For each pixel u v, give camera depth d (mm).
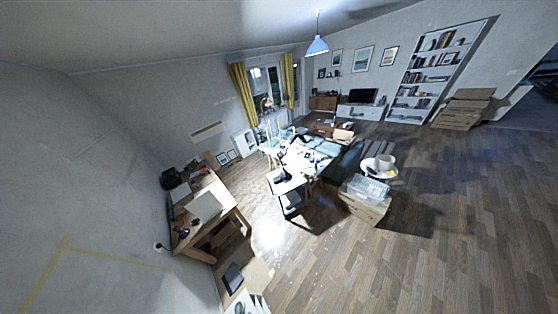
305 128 4182
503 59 2205
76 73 1599
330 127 3192
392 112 3669
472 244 1323
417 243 1415
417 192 1865
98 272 638
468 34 2294
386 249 1426
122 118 2008
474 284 1122
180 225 1380
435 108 3060
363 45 3389
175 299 915
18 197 562
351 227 1671
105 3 685
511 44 2098
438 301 1089
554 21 1820
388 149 2649
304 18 1742
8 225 492
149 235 1086
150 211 1304
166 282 940
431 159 2286
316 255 1509
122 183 1205
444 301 1083
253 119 3420
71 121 1139
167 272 1005
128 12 795
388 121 3643
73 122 1153
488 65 2327
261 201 2292
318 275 1367
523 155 1997
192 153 2914
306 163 1792
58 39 888
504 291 1064
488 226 1410
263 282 1410
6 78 864
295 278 1384
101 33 942
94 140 1247
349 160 1895
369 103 3911
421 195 1819
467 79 2553
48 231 576
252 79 3346
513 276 1114
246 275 1488
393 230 1554
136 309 677
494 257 1223
